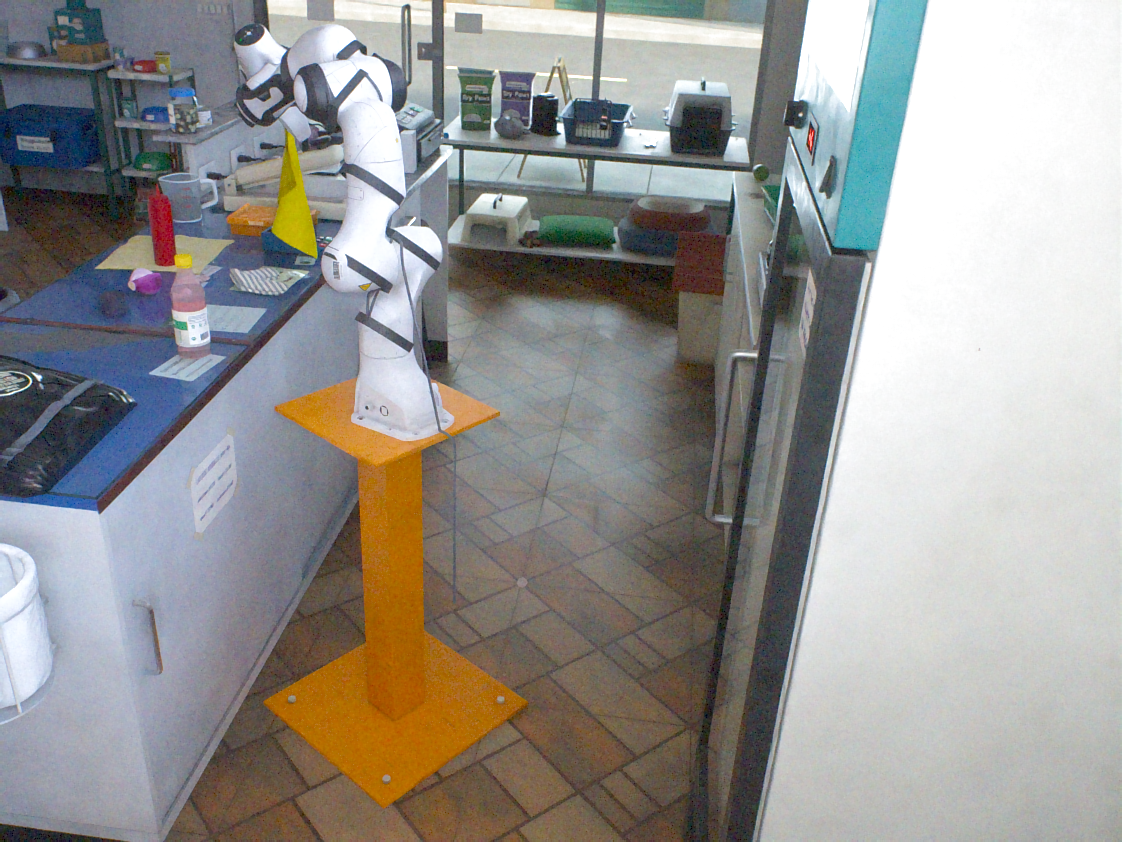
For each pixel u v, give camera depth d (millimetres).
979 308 1033
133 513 1818
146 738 1956
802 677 1270
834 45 1148
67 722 1928
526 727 2537
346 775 2365
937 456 1112
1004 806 1326
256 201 3063
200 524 2099
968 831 1353
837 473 1136
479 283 5320
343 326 2970
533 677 2698
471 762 2427
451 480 3561
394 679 2457
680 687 2693
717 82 5305
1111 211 975
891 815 1356
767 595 1243
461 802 2320
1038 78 930
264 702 2551
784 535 1183
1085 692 1230
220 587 2235
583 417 4036
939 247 1010
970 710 1262
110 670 1853
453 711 2555
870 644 1236
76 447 1770
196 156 3164
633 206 5395
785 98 5457
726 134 5014
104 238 5649
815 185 1189
